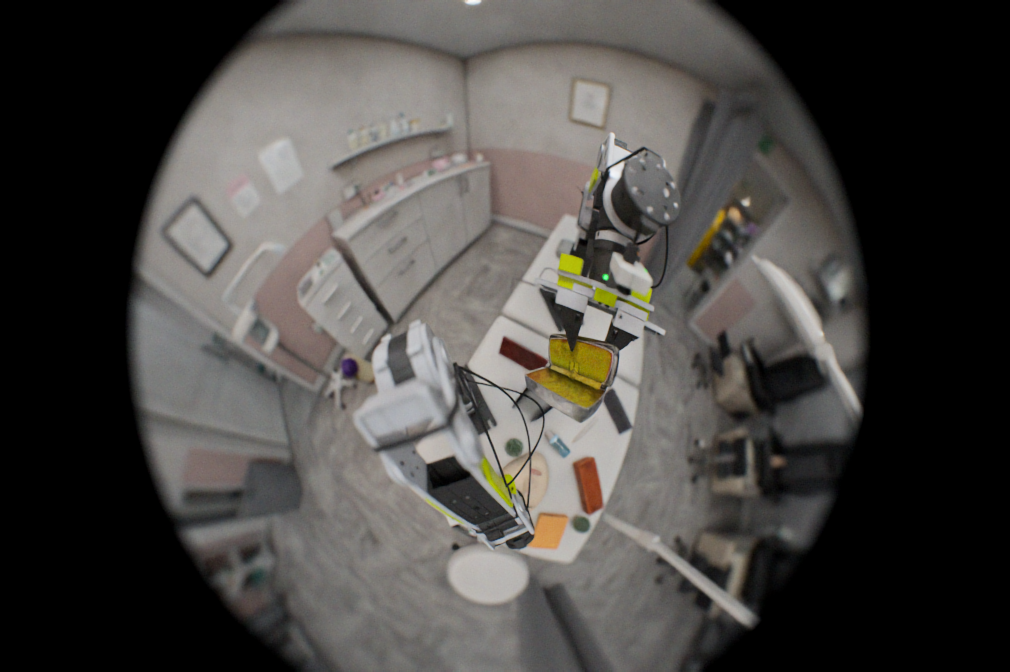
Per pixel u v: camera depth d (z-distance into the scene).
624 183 0.079
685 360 1.163
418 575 0.362
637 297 0.175
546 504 0.346
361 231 0.697
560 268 0.204
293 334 0.666
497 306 1.477
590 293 0.192
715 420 0.710
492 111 0.950
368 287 1.088
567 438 0.450
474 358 0.588
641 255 1.409
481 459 0.114
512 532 0.165
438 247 1.417
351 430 0.904
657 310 1.509
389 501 0.680
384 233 0.862
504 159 1.442
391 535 0.525
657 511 0.495
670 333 1.346
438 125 0.862
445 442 0.448
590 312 0.682
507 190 1.779
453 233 1.502
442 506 0.112
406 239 1.019
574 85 0.438
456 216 1.412
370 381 1.102
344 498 0.582
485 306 1.477
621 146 0.101
